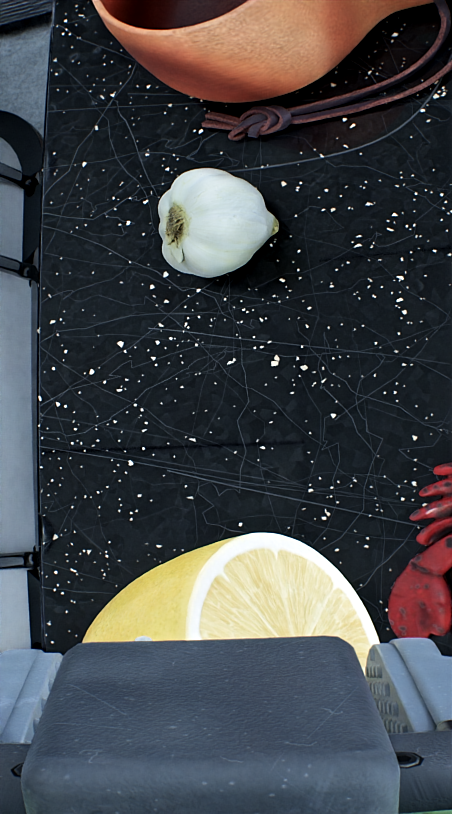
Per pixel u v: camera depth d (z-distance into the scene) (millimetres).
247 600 182
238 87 362
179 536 382
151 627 170
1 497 1166
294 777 82
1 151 1241
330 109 379
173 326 393
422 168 362
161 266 399
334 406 365
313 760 83
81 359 408
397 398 356
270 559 193
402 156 365
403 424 354
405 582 338
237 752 85
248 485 374
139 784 81
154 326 397
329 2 336
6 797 110
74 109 426
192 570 177
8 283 1219
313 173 378
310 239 376
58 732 89
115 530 393
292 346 374
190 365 389
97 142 418
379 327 362
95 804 81
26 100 1702
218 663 107
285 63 349
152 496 388
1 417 1183
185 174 363
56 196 423
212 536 377
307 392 369
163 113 408
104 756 84
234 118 390
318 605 199
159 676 103
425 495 343
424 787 110
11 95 1718
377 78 373
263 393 376
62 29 435
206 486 380
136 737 88
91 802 81
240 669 105
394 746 122
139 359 397
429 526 341
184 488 383
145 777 82
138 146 410
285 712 93
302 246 377
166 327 395
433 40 366
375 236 366
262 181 386
